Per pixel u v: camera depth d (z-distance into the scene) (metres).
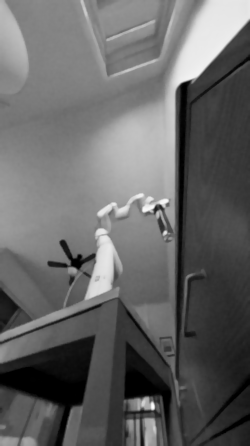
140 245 2.422
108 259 0.450
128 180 1.860
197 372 0.300
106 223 0.744
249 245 0.100
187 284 0.192
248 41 0.080
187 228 0.234
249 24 0.078
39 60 0.749
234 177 0.106
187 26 0.762
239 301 0.121
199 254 0.197
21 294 2.650
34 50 0.681
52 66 0.818
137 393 0.270
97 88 1.224
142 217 2.142
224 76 0.105
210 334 0.197
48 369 0.290
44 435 3.321
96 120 1.533
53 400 0.302
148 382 0.274
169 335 2.705
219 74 0.107
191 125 0.166
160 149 1.672
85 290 3.078
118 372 0.115
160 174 1.818
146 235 2.314
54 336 0.170
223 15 0.503
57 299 3.259
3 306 2.820
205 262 0.180
